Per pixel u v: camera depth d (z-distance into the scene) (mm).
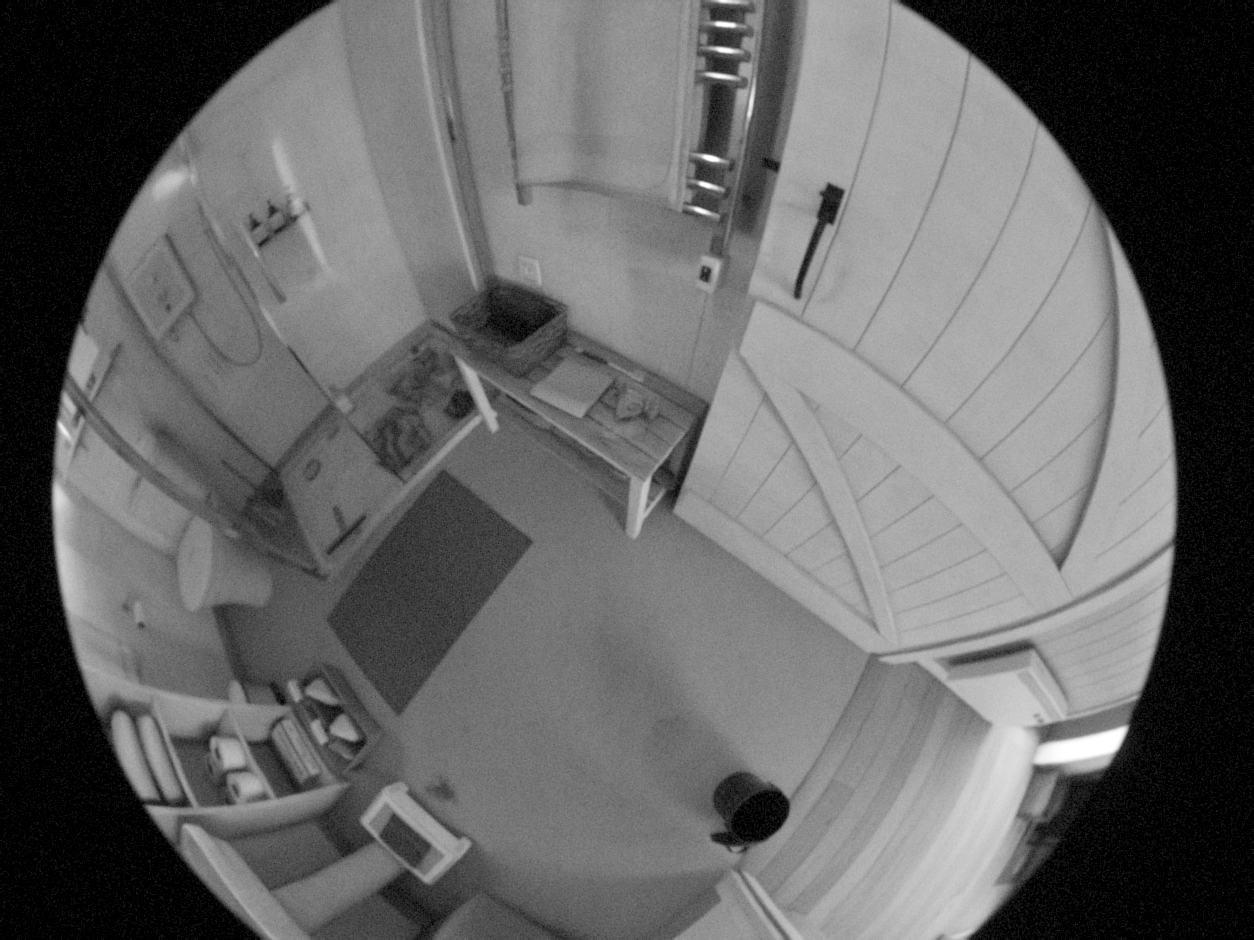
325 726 644
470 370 1060
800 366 468
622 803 788
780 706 912
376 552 1126
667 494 1244
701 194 444
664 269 628
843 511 617
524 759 848
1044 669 349
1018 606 357
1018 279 137
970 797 537
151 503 459
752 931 326
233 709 476
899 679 903
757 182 369
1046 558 254
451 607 1052
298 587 1044
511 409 1260
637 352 886
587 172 418
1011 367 212
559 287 865
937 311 262
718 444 780
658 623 1048
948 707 806
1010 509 298
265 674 849
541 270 848
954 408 323
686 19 117
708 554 1146
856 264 305
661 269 633
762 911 390
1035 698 362
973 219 141
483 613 1053
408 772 785
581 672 980
